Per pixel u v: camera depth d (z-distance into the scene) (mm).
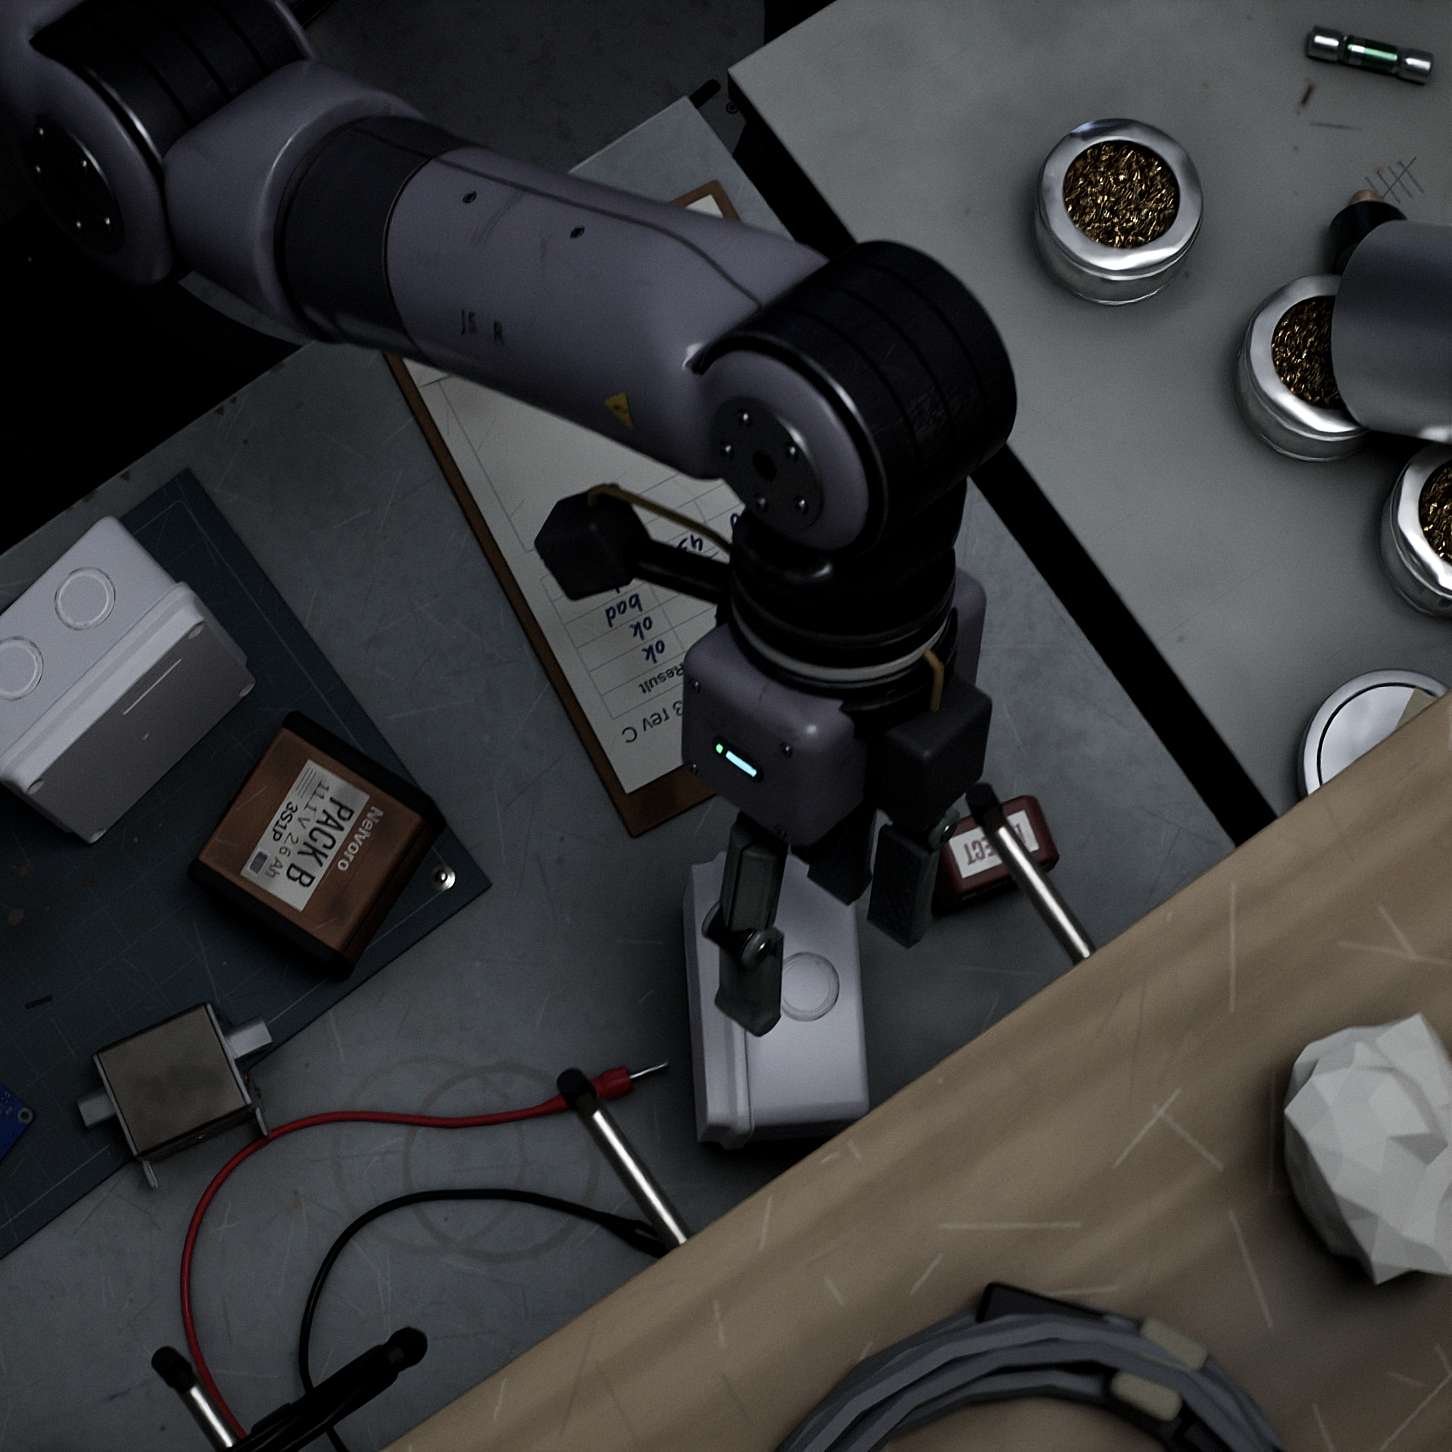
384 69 1856
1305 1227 675
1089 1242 675
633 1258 1089
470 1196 1091
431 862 1118
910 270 742
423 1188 1095
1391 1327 669
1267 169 1175
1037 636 1136
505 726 1131
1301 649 1133
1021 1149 679
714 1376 670
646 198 804
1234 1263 673
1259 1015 685
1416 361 1052
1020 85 1183
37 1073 1103
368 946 1112
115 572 1045
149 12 898
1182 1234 675
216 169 871
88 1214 1094
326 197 849
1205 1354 650
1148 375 1157
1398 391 1065
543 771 1127
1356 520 1144
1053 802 1122
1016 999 1107
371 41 1860
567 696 1130
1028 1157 679
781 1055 1008
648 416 767
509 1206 1093
